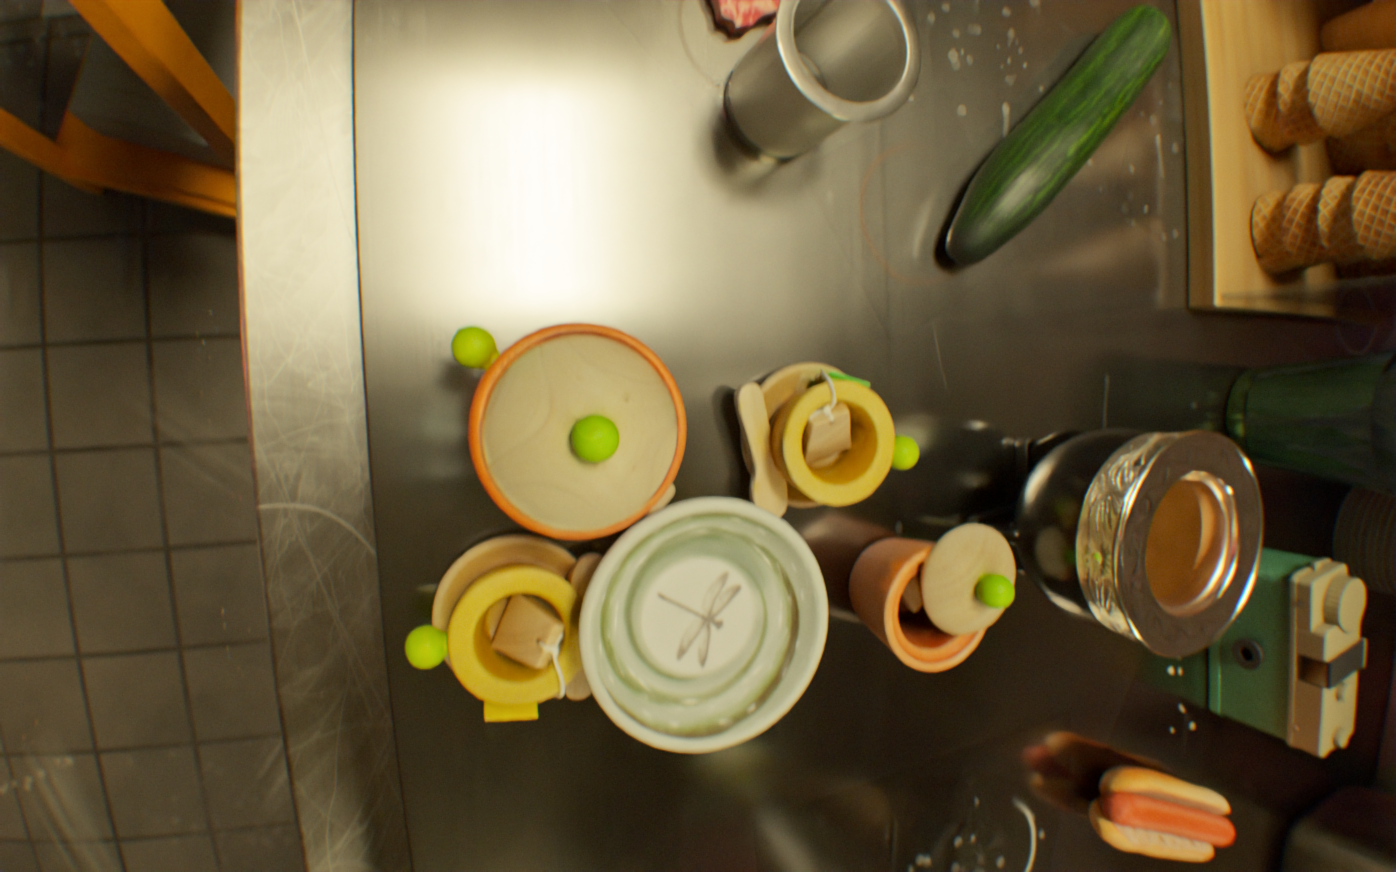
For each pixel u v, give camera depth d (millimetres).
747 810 343
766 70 276
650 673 275
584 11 298
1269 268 409
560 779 314
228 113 533
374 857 344
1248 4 401
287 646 327
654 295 314
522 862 310
